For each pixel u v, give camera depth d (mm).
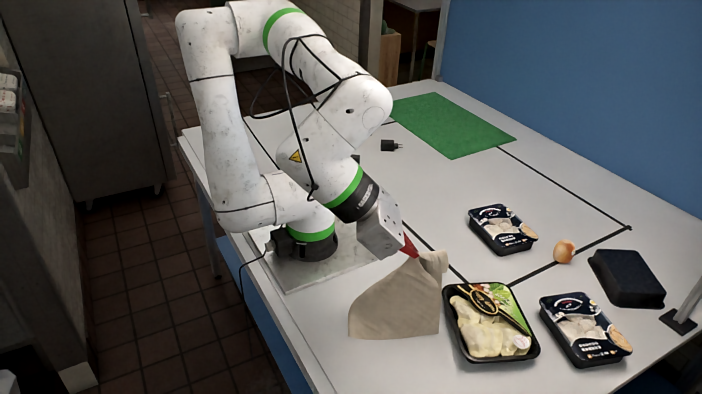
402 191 1579
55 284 1621
